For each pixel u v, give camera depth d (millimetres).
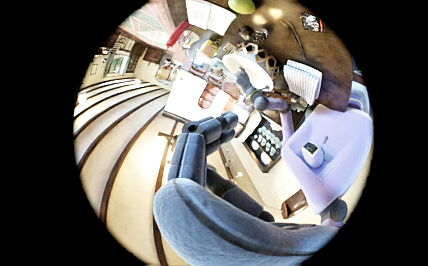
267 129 2019
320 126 243
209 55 381
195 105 2320
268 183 1545
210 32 250
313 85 155
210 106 2540
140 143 1051
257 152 2062
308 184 170
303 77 172
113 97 1040
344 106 97
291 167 296
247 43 250
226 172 1765
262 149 1795
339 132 131
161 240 245
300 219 426
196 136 52
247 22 125
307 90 205
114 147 607
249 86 360
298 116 1072
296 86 246
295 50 134
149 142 1207
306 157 244
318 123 258
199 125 60
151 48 2479
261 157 1893
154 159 1048
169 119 2184
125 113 1106
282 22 62
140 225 253
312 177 169
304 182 192
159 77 7344
